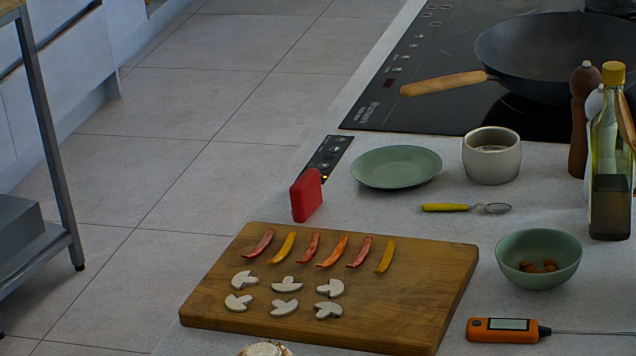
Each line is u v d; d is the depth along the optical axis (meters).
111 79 4.502
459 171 1.918
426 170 1.910
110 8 4.589
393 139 2.030
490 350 1.517
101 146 4.210
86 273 3.499
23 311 3.353
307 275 1.653
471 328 1.527
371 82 2.226
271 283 1.643
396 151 1.962
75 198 3.898
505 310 1.587
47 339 3.228
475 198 1.842
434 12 2.510
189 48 4.929
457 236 1.752
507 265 1.644
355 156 1.987
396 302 1.582
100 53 4.349
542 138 1.986
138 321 3.269
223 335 1.586
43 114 3.214
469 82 1.974
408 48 2.352
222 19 5.187
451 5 2.538
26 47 3.104
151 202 3.832
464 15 2.483
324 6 5.221
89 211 3.815
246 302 1.602
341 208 1.845
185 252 3.556
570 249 1.641
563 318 1.563
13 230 3.294
